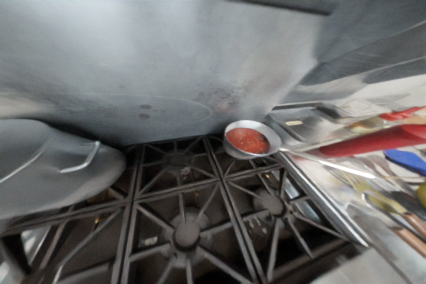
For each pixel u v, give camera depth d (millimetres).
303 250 221
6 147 137
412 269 192
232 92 246
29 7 93
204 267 228
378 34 144
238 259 239
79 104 191
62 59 129
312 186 297
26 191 141
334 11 141
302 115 420
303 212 312
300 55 193
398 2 127
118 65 148
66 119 217
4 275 204
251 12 126
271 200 302
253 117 392
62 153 170
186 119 310
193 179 325
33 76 139
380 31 142
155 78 176
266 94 280
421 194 258
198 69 177
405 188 292
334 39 179
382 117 328
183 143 464
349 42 169
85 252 232
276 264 210
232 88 234
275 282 189
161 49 141
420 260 200
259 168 347
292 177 333
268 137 344
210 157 364
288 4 125
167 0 105
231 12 122
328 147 354
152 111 248
